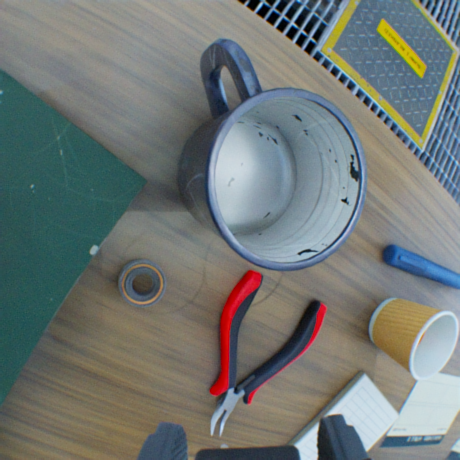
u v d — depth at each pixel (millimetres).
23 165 185
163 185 244
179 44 229
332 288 305
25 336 200
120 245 241
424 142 1447
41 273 198
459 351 399
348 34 1237
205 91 224
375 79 1309
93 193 201
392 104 1356
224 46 173
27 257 194
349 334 321
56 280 202
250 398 284
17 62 195
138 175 208
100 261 238
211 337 275
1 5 181
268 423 310
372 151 295
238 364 287
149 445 149
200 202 196
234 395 280
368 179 298
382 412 352
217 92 215
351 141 194
